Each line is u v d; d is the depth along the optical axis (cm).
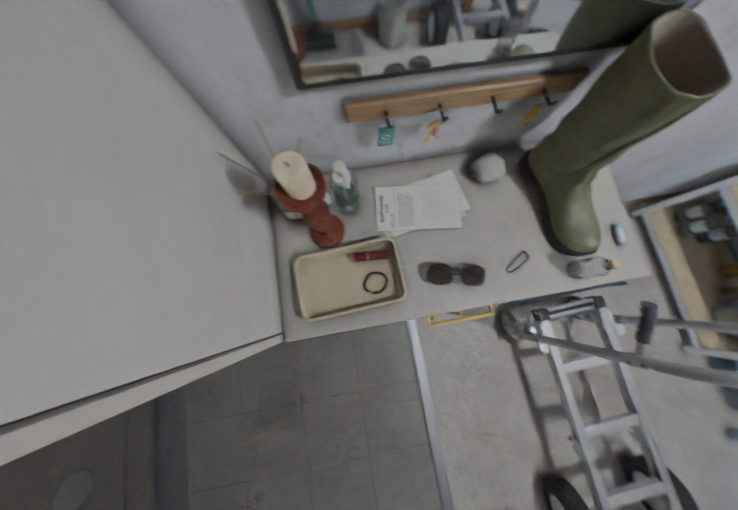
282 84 35.7
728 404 135.5
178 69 31.2
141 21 25.9
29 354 14.4
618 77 35.4
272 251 55.4
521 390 135.2
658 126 35.9
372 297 54.8
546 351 112.5
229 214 39.6
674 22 33.4
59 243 16.8
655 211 145.8
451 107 43.8
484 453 129.1
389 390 134.1
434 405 133.1
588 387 136.0
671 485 103.4
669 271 140.5
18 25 16.5
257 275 45.8
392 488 125.4
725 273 137.5
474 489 125.9
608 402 134.7
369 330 139.9
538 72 41.7
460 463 128.0
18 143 15.5
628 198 144.5
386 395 133.6
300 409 131.7
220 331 32.3
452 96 41.4
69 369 16.1
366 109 40.9
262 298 46.3
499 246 57.7
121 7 24.6
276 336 50.5
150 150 25.9
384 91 40.0
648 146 78.6
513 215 59.3
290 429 129.8
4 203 14.5
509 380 136.1
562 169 50.7
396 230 57.9
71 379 16.2
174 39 28.0
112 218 20.6
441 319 141.7
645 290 146.8
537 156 55.0
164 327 23.9
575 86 44.2
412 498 124.7
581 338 140.9
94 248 18.9
